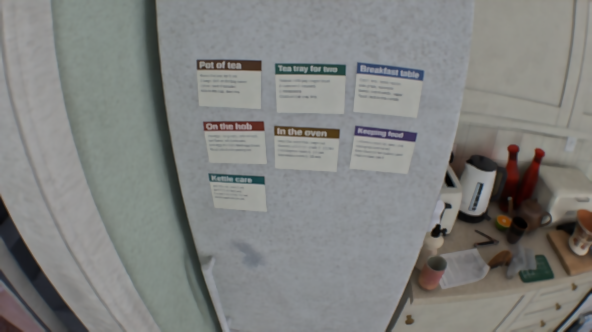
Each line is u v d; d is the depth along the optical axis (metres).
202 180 0.648
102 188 0.431
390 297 0.796
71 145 0.329
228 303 0.878
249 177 0.630
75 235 0.344
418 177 0.594
